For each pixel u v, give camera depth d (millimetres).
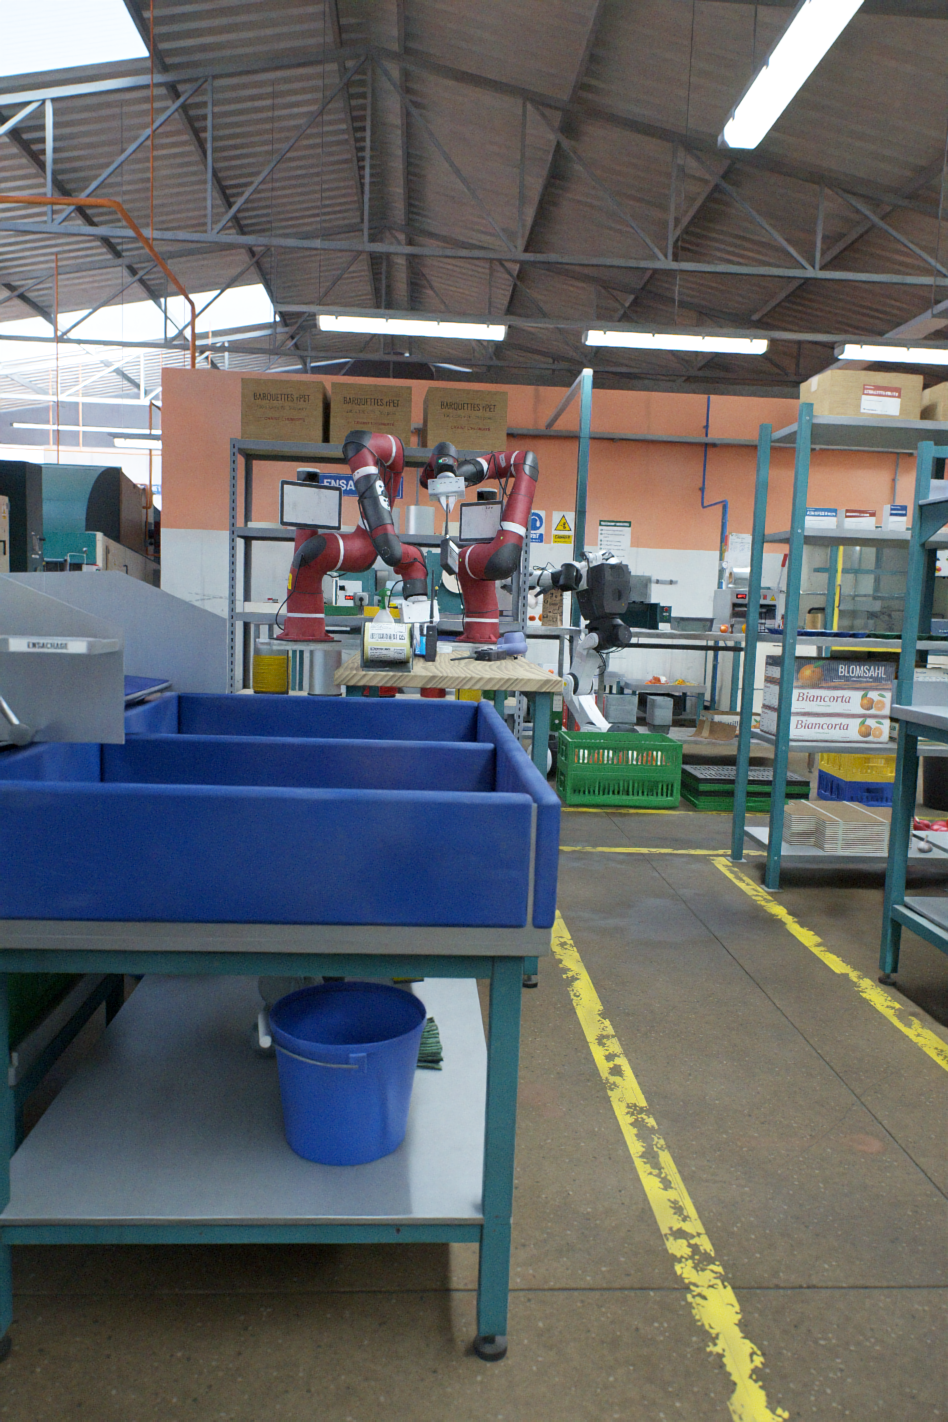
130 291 15212
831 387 3615
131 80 9269
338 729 2397
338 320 6484
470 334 6572
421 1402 1287
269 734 2388
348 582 8021
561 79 9399
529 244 13314
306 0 8735
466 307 17127
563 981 2748
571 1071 2218
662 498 9046
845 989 2767
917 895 3737
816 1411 1296
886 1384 1346
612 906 3456
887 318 13233
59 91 9243
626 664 9199
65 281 14348
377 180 12655
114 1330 1392
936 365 14577
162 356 18919
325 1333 1401
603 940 3099
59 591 2161
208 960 1281
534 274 14812
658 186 11066
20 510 8338
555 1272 1547
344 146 11632
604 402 8918
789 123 9259
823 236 11348
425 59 9617
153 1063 1737
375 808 1230
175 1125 1538
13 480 8307
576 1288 1515
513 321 6595
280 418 4861
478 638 3923
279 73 9872
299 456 5284
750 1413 1288
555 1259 1578
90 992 1951
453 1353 1373
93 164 11048
